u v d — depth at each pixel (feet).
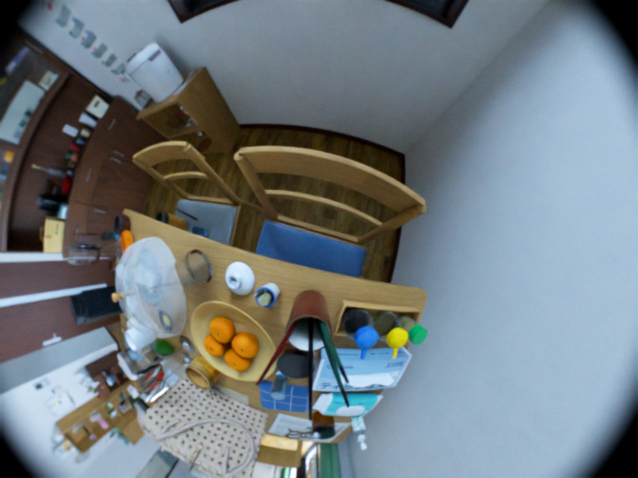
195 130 2.255
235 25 0.632
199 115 1.890
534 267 0.363
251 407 0.899
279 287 1.002
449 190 1.655
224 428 0.517
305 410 0.882
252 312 0.990
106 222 1.852
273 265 1.011
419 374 1.200
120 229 0.869
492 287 0.758
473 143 1.048
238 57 1.234
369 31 0.704
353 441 1.260
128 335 0.644
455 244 1.456
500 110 0.490
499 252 0.756
